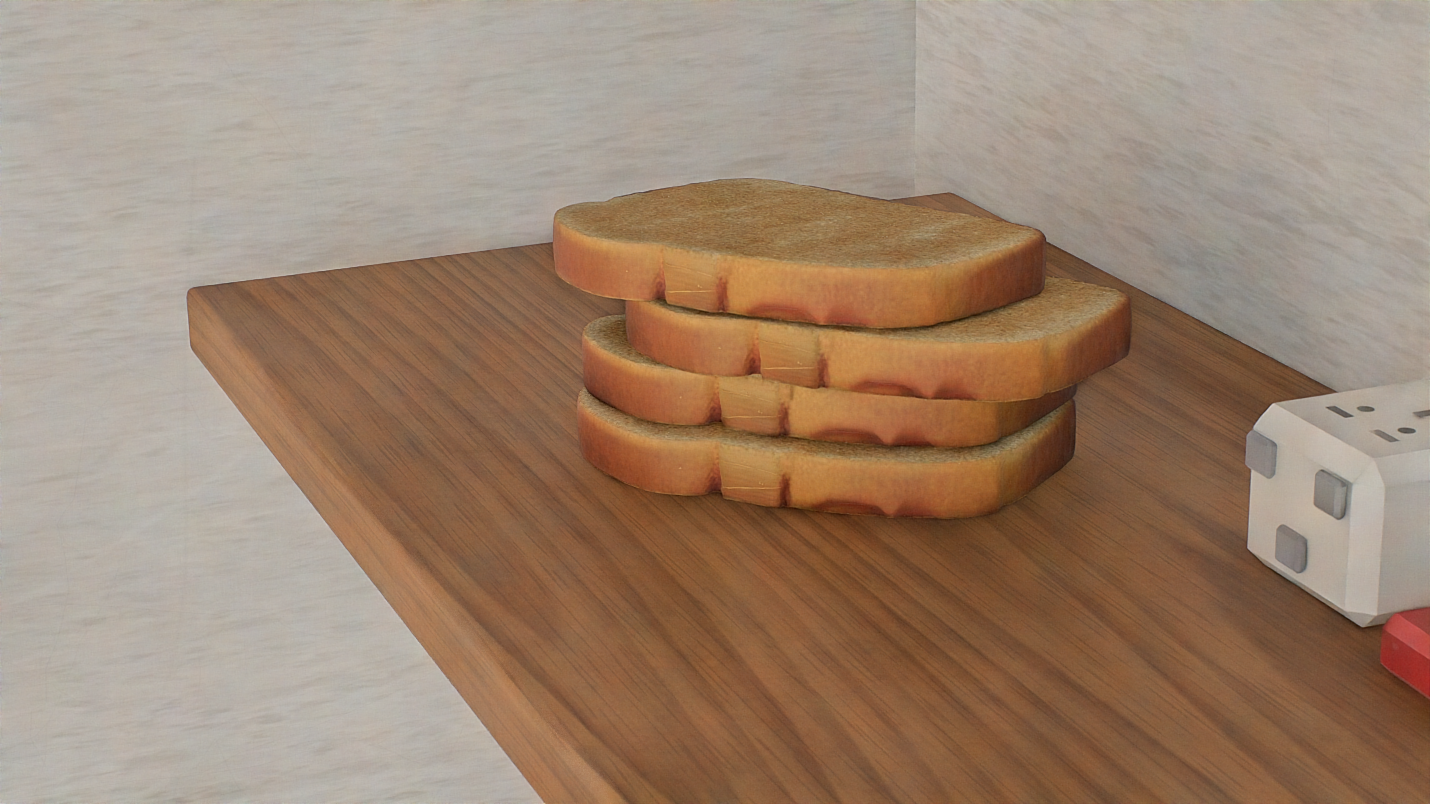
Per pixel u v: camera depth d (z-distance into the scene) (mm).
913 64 1003
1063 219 919
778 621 639
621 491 717
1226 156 822
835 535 687
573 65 954
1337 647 621
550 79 953
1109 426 758
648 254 709
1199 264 844
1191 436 749
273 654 977
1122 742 579
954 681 608
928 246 705
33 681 946
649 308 714
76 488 932
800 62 986
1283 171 795
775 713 594
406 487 722
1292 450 639
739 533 689
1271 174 801
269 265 934
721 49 973
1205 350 817
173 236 919
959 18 967
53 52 886
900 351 680
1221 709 592
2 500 923
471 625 640
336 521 743
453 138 946
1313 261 788
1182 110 841
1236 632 629
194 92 907
